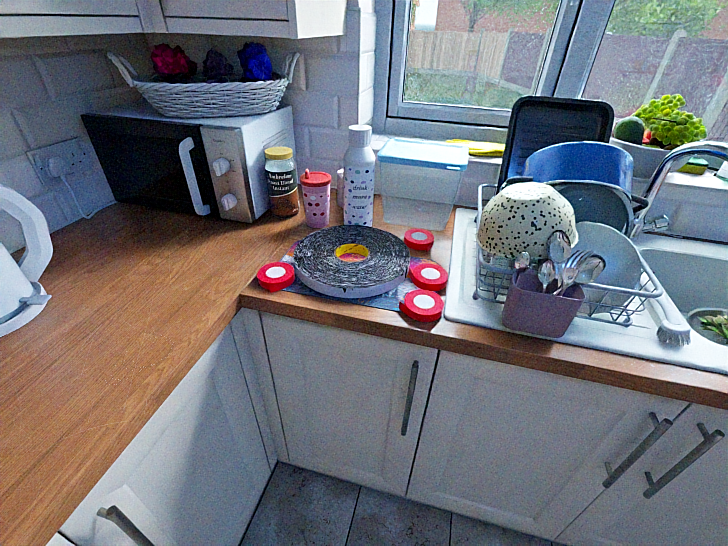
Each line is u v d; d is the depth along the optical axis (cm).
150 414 54.0
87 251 84.1
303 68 101.2
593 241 67.4
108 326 64.3
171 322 65.7
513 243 63.6
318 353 81.8
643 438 69.8
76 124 92.2
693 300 96.5
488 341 64.2
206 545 83.3
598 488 83.0
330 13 80.8
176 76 88.3
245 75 90.5
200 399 70.7
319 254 81.0
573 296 61.5
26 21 52.7
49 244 68.2
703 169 98.0
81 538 47.7
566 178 72.4
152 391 53.6
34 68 80.9
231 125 83.2
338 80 100.3
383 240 87.0
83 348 59.9
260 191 96.0
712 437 60.2
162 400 56.1
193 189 87.9
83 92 92.7
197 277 77.1
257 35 70.0
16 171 81.1
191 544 76.7
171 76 87.7
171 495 66.8
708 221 96.4
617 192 70.5
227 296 72.2
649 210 98.7
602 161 71.0
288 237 92.3
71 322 64.8
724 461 68.5
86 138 95.7
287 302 71.3
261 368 90.5
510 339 64.8
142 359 58.5
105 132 91.1
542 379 67.7
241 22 69.4
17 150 80.5
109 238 89.2
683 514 81.4
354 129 81.6
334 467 112.4
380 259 80.0
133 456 54.7
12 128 78.9
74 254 82.9
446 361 71.6
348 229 90.9
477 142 111.2
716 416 62.0
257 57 88.0
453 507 107.2
